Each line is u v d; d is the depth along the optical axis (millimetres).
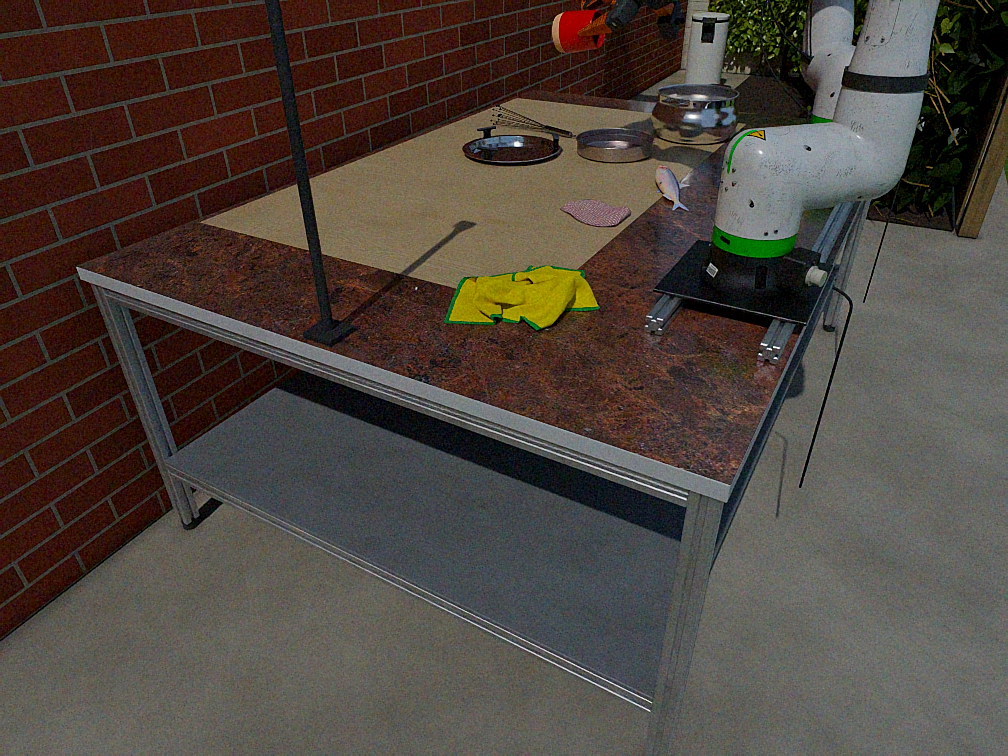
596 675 1176
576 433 921
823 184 1090
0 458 1408
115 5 1392
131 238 1546
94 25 1366
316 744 1308
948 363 2387
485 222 1561
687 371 1043
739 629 1508
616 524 1450
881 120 1075
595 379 1028
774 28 6405
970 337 2531
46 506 1522
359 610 1561
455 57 2487
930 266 3043
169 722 1347
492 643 1486
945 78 3288
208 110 1641
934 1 1007
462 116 2622
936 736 1308
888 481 1895
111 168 1466
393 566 1363
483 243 1461
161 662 1457
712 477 846
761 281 1171
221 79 1651
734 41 6571
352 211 1630
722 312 1197
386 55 2155
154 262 1400
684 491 887
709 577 1628
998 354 2432
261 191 1844
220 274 1348
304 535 1464
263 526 1781
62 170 1379
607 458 913
